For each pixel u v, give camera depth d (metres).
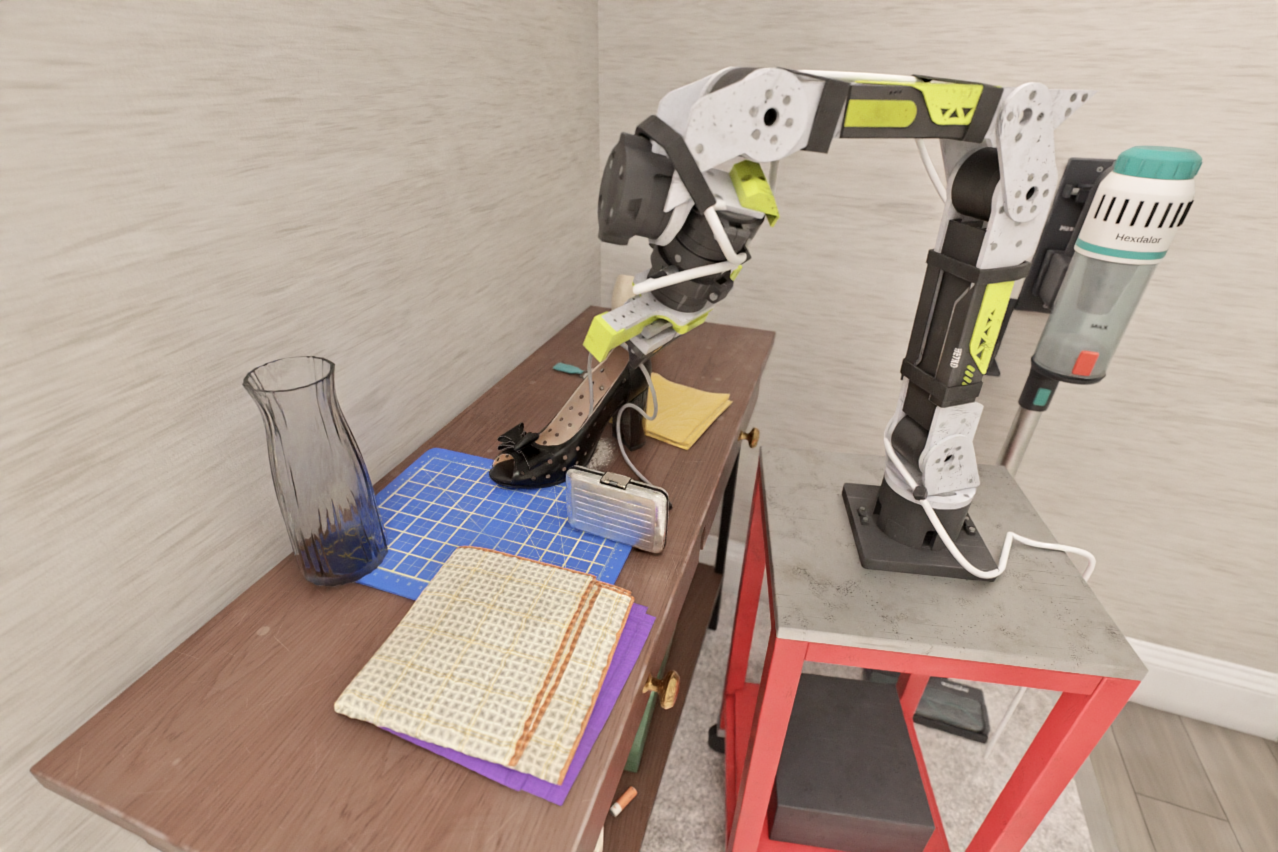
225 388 0.527
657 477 0.722
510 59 0.840
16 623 0.415
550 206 1.031
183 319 0.482
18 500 0.403
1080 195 0.931
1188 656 1.276
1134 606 1.269
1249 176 0.886
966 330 0.540
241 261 0.519
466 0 0.731
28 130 0.373
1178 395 1.052
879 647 0.593
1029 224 0.504
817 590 0.641
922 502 0.630
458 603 0.528
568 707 0.454
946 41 0.925
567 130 1.039
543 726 0.440
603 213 0.436
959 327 0.544
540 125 0.950
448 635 0.502
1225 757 1.256
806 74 0.415
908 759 0.918
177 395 0.489
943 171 1.007
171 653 0.500
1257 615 1.192
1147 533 1.186
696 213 0.429
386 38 0.625
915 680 1.050
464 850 0.380
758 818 0.781
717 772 1.211
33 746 0.439
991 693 1.375
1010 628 0.602
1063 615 0.618
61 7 0.377
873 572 0.665
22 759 0.434
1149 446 1.108
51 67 0.378
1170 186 0.729
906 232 1.070
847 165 1.050
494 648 0.492
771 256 1.169
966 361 0.559
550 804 0.404
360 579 0.569
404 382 0.753
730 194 0.434
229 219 0.502
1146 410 1.080
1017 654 0.576
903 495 0.660
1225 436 1.059
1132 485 1.151
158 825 0.390
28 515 0.409
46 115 0.380
